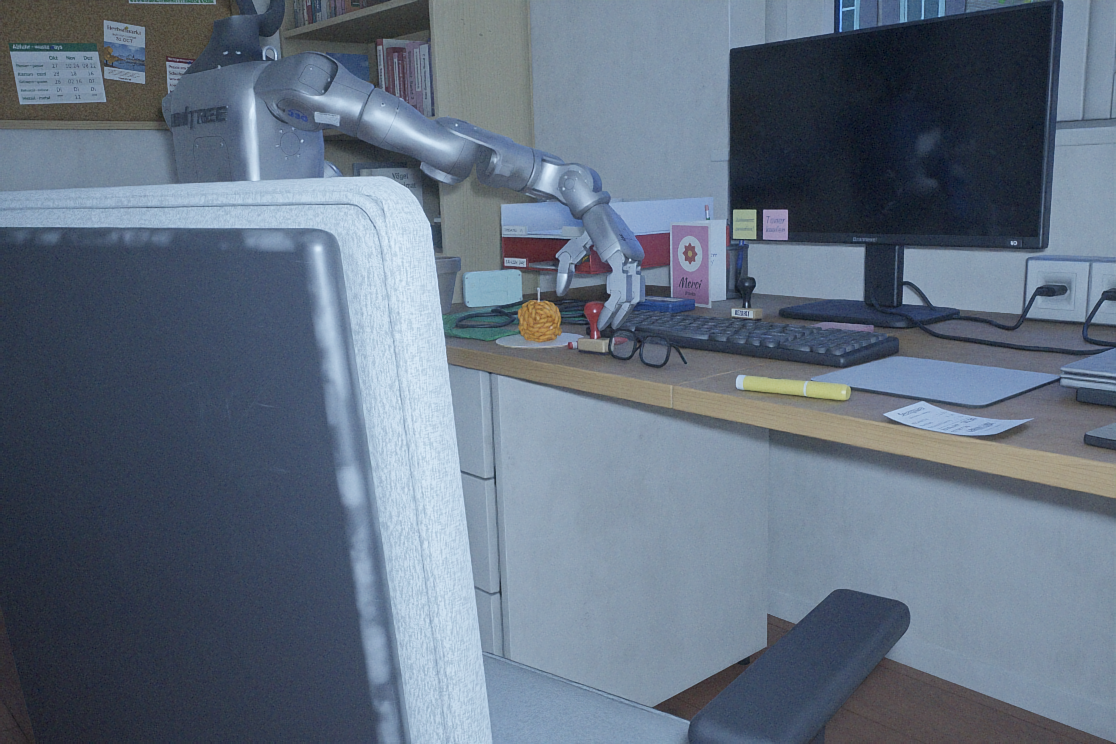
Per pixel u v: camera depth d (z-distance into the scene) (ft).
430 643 1.505
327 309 1.311
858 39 4.946
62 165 8.504
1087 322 4.343
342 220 1.373
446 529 1.457
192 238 1.441
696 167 7.195
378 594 1.428
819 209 5.266
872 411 3.169
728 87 6.872
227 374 1.469
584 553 5.342
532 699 3.235
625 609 5.615
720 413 3.506
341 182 1.377
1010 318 4.964
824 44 5.094
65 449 1.854
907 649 6.453
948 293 5.892
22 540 2.087
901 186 4.893
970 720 5.809
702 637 6.113
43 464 1.928
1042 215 4.412
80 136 8.568
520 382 4.896
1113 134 5.006
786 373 3.808
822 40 5.099
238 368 1.448
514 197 8.403
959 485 6.028
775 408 3.320
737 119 5.578
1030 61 4.346
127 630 1.898
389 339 1.385
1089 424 2.924
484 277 6.126
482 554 5.033
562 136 8.220
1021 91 4.394
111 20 8.578
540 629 5.197
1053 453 2.651
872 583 6.605
